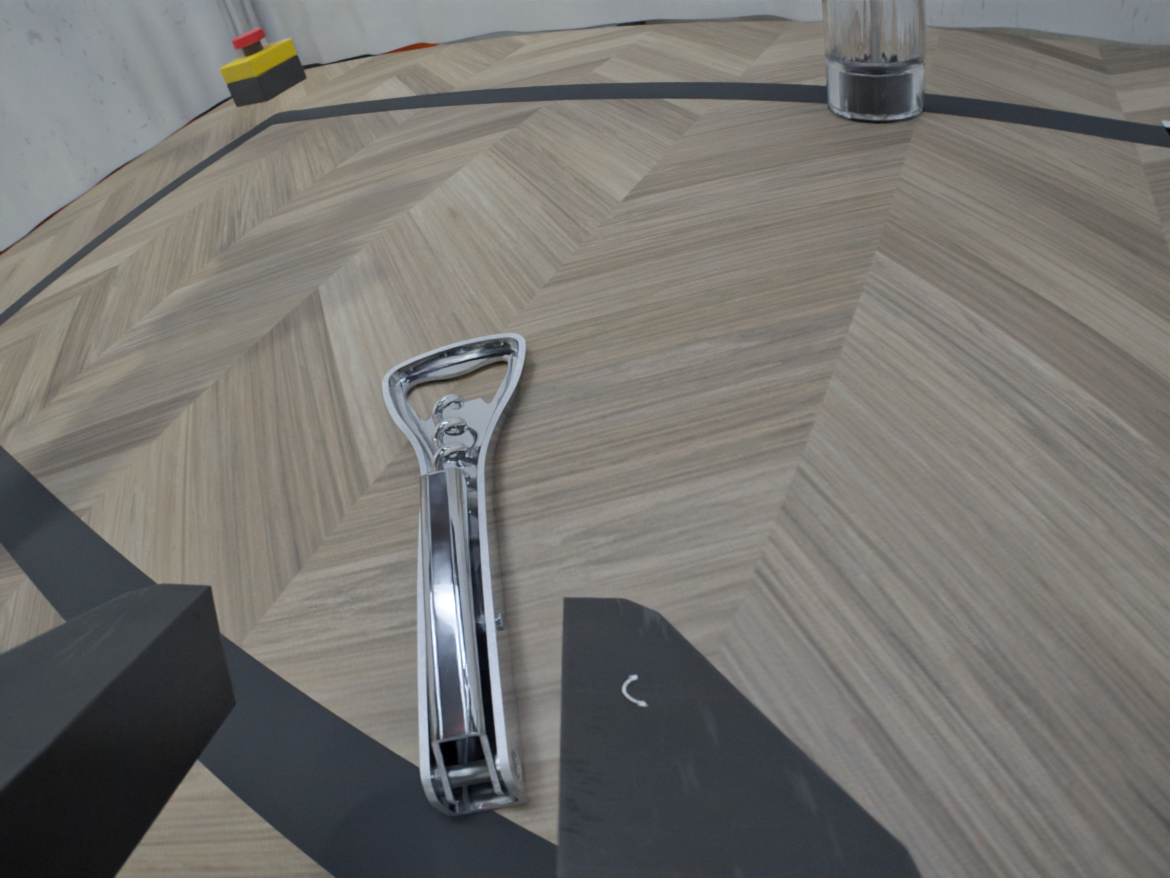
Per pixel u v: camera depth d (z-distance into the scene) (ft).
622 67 1.576
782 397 0.676
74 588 0.689
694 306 0.812
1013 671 0.430
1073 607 0.449
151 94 2.321
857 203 0.912
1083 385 0.597
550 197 1.107
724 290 0.823
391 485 0.703
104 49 2.076
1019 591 0.472
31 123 1.939
